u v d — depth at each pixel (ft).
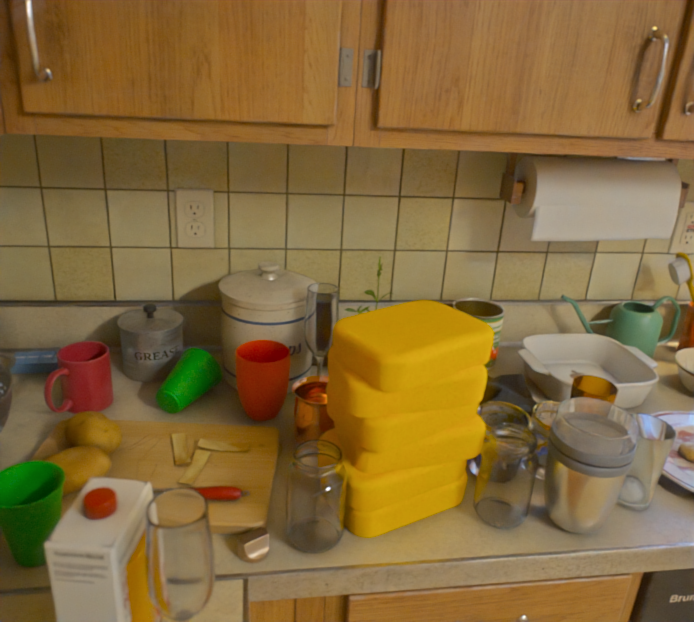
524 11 2.785
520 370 4.253
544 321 4.579
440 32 2.768
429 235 4.223
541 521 2.879
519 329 4.574
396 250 4.247
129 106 2.699
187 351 3.694
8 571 2.439
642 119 3.059
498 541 2.744
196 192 3.868
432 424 2.649
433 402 2.576
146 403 3.603
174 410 3.486
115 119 2.760
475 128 2.956
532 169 3.703
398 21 2.725
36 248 3.878
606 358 4.308
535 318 4.558
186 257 4.037
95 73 2.630
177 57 2.652
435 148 3.019
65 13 2.530
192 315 4.162
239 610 2.334
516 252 4.371
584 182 3.691
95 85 2.648
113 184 3.796
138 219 3.900
